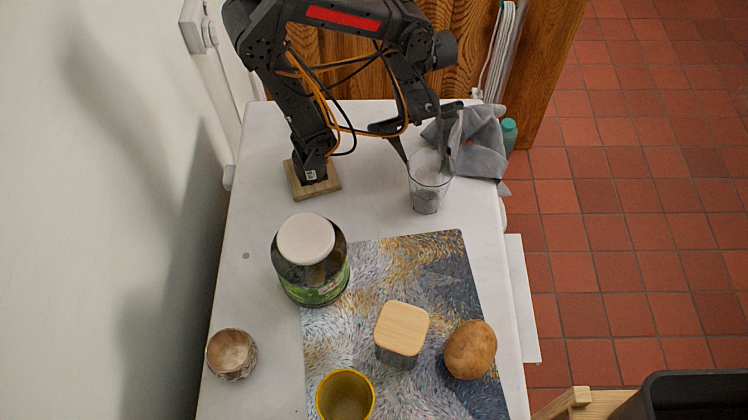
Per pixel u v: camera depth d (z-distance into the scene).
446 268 0.927
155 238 0.911
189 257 1.077
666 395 0.805
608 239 1.911
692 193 2.013
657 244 1.899
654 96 2.278
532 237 1.918
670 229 1.931
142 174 0.862
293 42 1.604
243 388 0.823
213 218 1.239
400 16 0.768
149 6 0.891
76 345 0.664
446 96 1.836
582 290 1.808
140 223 0.853
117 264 0.774
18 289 0.556
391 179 1.029
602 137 2.159
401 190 1.016
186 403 1.047
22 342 0.560
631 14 2.562
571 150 2.125
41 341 0.593
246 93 1.568
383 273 0.923
